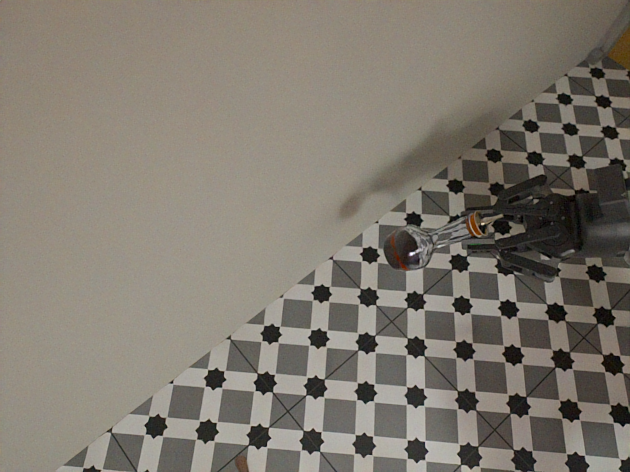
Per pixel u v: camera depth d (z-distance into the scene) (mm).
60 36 294
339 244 1020
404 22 546
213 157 491
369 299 1006
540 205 579
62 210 403
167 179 467
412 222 1081
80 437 829
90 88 335
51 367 584
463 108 909
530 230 578
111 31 314
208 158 486
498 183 1125
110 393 773
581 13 969
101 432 883
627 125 1197
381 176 881
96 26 305
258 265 795
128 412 902
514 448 888
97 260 487
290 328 979
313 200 749
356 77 564
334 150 668
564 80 1256
